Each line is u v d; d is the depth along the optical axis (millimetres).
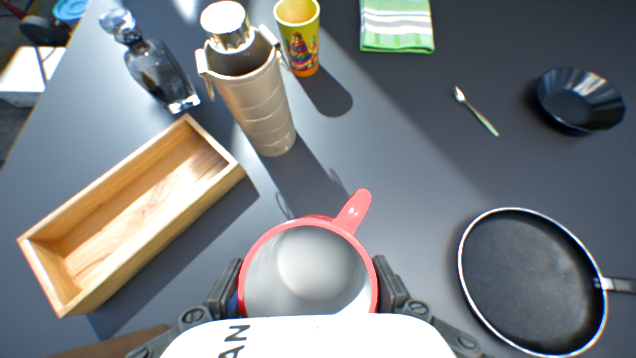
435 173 444
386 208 422
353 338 84
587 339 324
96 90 541
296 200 432
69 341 359
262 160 464
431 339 85
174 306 373
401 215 417
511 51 551
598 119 460
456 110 495
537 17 591
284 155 467
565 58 539
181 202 425
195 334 86
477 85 518
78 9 1496
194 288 382
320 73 542
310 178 447
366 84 527
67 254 397
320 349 80
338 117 496
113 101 528
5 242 418
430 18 583
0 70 1716
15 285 391
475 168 446
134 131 497
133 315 370
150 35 604
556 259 378
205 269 392
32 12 1950
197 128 433
